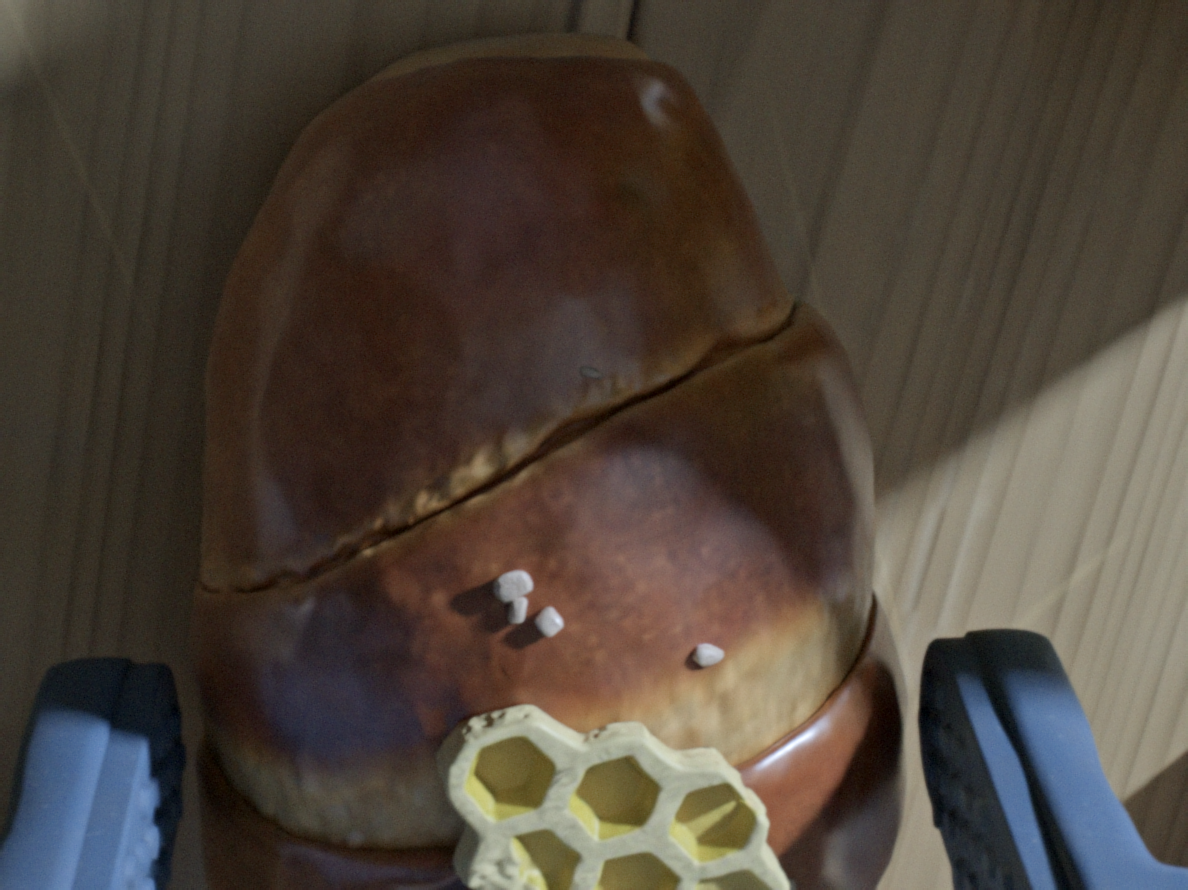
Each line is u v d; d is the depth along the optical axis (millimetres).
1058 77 213
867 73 207
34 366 195
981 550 230
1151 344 227
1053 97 214
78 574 203
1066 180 217
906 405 221
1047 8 210
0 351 193
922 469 224
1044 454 228
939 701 182
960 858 178
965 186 214
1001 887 161
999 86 212
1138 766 245
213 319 198
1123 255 222
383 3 192
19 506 199
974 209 216
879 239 214
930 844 241
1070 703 176
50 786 166
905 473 224
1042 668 180
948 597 230
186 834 215
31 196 189
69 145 189
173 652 208
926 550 228
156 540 204
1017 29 210
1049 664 181
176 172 192
